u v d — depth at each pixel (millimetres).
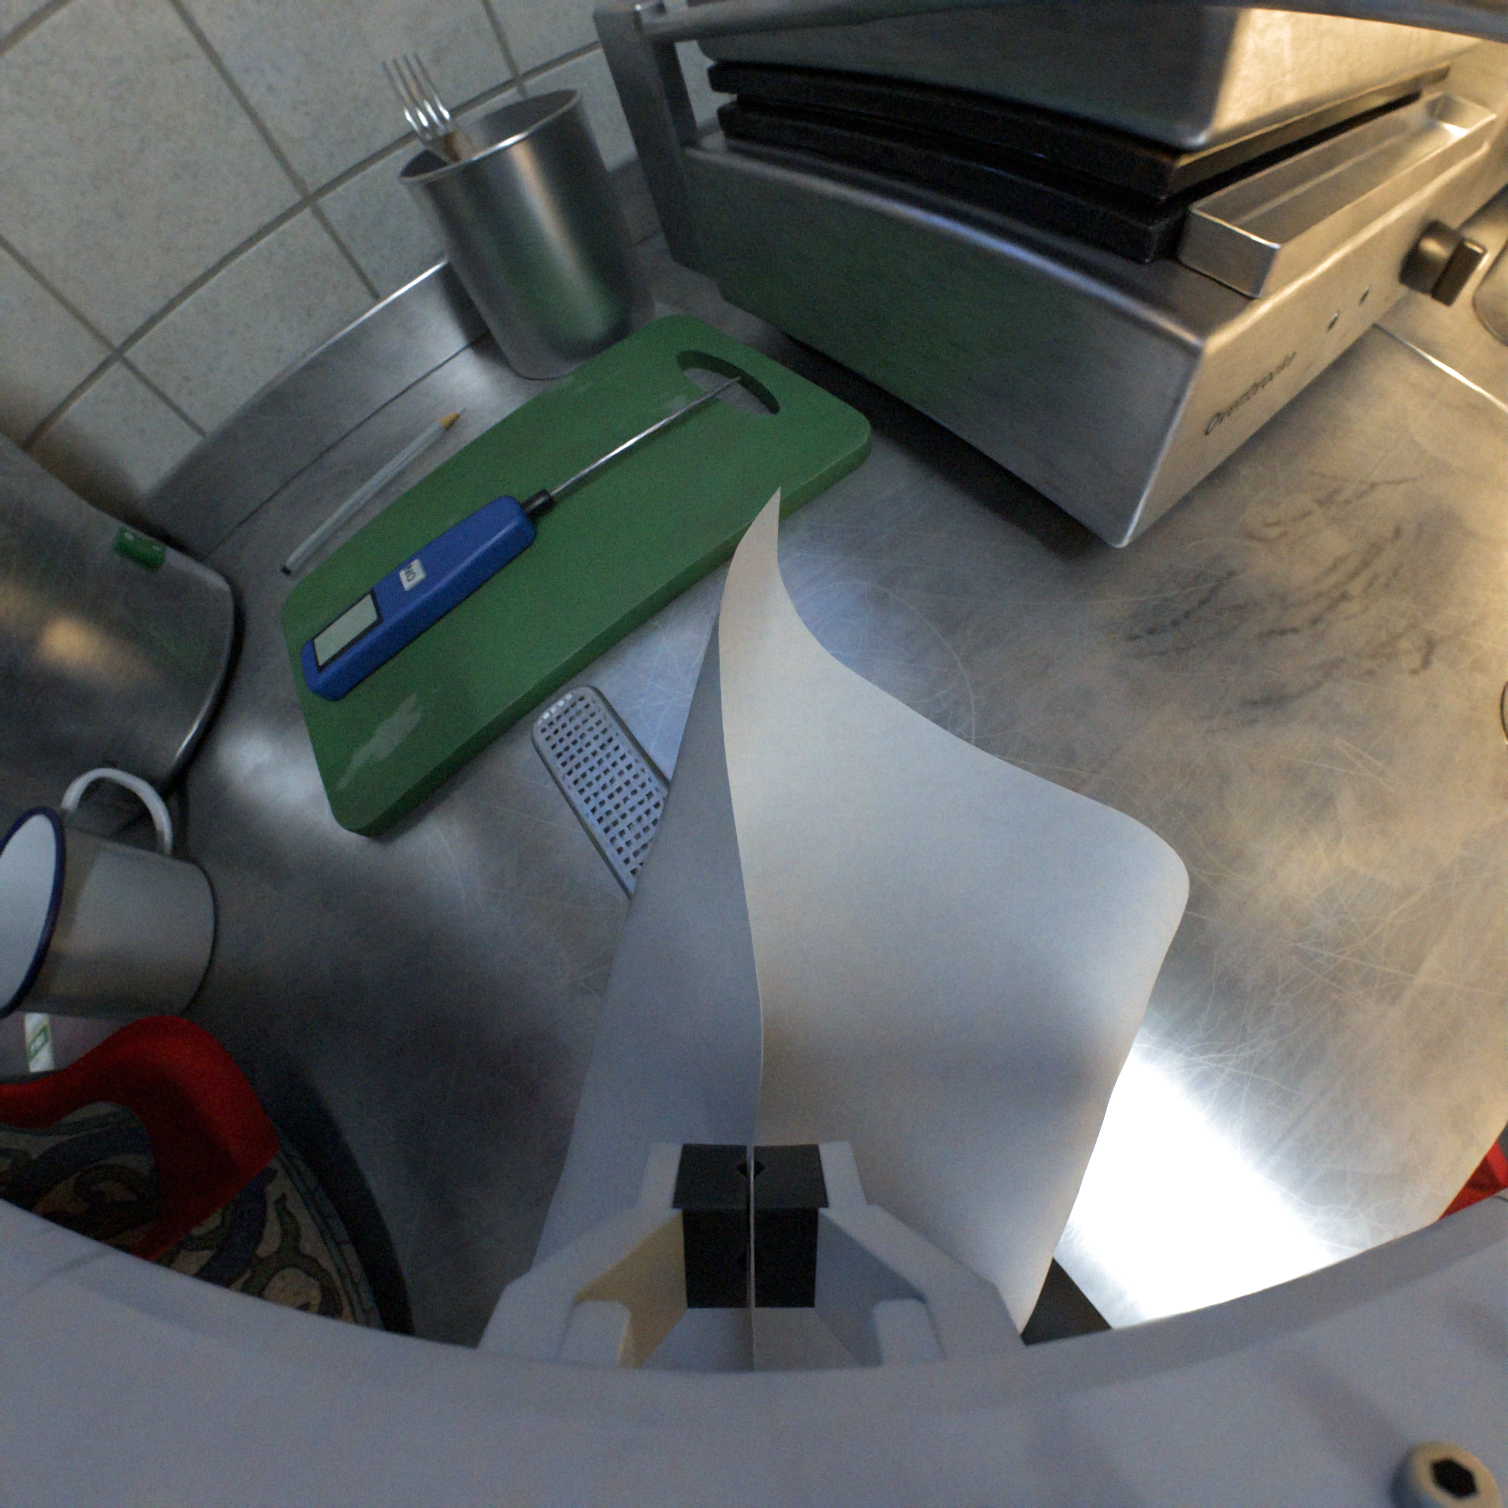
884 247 181
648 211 375
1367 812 158
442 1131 179
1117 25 88
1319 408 221
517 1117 177
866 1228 63
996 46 112
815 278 223
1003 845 169
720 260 268
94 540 219
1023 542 223
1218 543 206
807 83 168
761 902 183
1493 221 258
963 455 246
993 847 170
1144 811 176
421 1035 194
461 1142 177
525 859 213
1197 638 194
